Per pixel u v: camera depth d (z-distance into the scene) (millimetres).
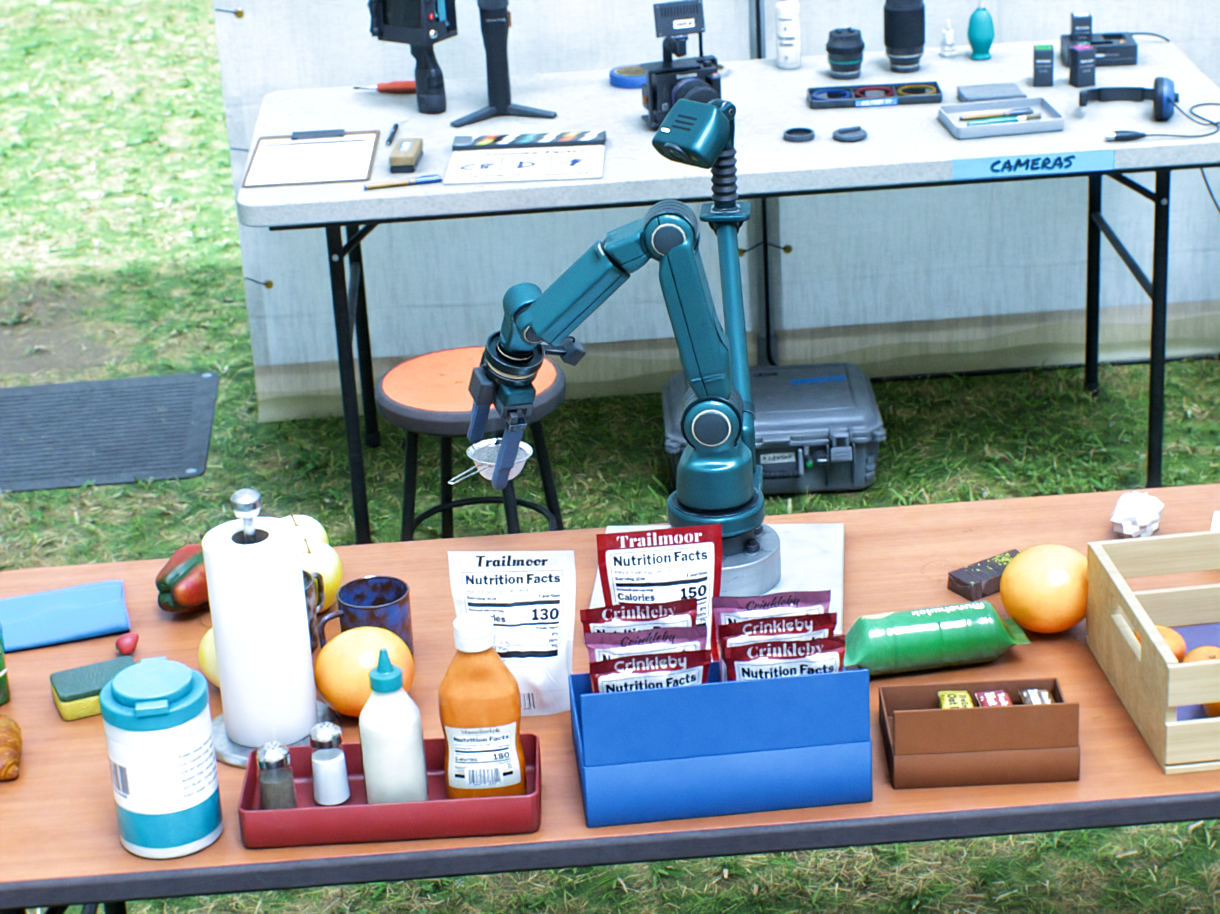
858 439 5100
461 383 4563
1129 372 5678
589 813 2645
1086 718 2804
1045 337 5729
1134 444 5321
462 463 5411
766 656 2645
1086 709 2822
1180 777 2682
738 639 2689
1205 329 5743
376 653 2838
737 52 5449
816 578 3115
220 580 2744
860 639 2885
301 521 3193
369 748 2639
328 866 2623
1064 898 3825
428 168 4777
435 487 5306
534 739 2744
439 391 4535
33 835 2695
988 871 3895
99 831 2696
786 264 5633
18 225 7051
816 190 4744
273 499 5293
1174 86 4785
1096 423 5430
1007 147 4710
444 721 2648
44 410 5794
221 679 2808
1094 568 2895
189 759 2607
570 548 3261
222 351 6087
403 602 2973
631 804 2645
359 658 2833
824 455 5108
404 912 3882
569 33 5415
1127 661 2794
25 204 7223
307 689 2817
